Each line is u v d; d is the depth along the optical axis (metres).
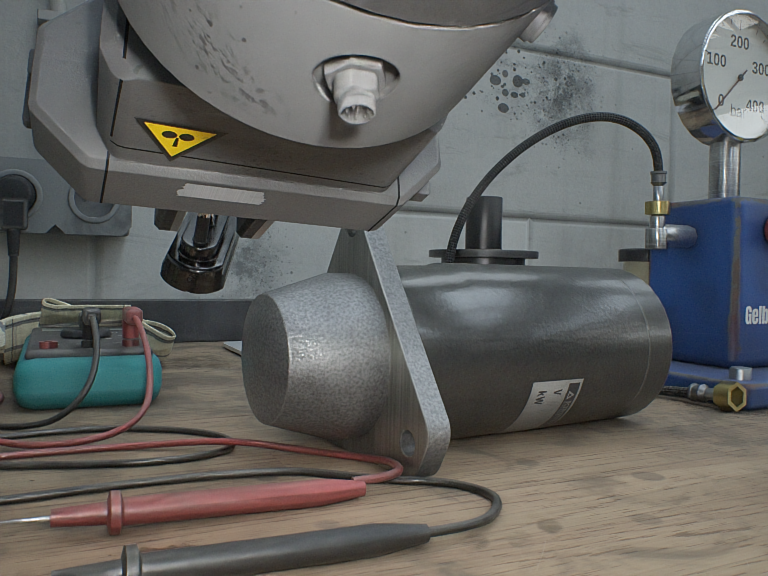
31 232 0.708
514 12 0.114
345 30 0.109
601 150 1.093
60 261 0.766
